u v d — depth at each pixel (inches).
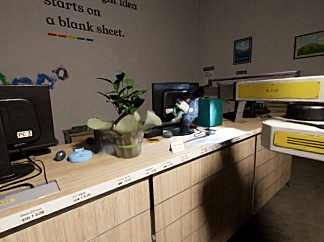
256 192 63.93
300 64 157.52
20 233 21.18
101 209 27.31
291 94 26.65
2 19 117.38
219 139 46.69
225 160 48.35
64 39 140.54
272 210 72.32
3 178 27.58
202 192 43.31
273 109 154.90
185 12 216.36
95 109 161.53
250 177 59.42
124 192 29.54
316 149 19.76
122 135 33.14
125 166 31.92
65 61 142.60
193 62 234.48
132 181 30.29
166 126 61.15
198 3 228.48
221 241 51.82
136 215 31.67
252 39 185.72
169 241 37.78
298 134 20.82
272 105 154.61
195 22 228.81
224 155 47.75
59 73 140.88
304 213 69.94
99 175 28.80
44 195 23.58
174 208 37.63
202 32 232.06
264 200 69.70
